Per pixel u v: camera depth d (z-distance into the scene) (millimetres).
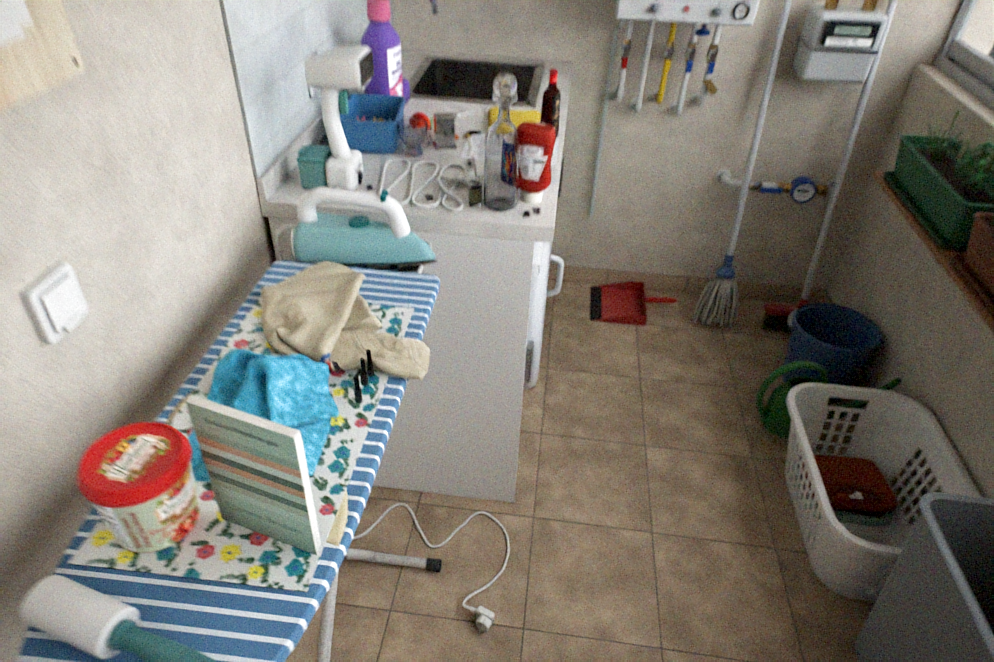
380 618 1686
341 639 1642
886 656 1511
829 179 2547
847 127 2431
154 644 689
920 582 1393
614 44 2326
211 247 1305
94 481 747
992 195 1751
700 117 2470
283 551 812
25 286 863
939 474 1844
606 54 2383
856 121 2315
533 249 1473
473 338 1637
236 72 1325
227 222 1357
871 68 2243
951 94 2060
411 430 1851
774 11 2245
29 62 824
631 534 1905
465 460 1895
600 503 1987
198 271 1266
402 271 1374
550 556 1840
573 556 1843
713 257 2792
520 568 1808
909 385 2112
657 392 2380
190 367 1273
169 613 751
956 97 2032
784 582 1806
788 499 2025
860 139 2450
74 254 942
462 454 1882
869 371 2372
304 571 792
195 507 832
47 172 881
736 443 2198
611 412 2292
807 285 2583
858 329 2380
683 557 1853
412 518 1923
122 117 1014
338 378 1059
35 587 719
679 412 2304
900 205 1932
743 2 1973
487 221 1447
